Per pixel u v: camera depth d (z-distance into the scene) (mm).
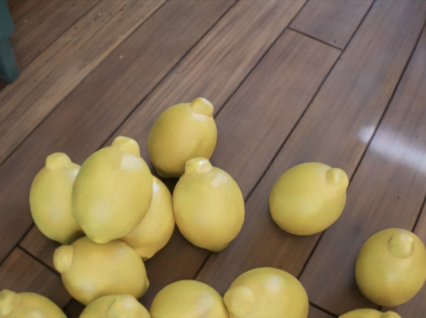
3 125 588
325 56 669
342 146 583
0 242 500
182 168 516
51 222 459
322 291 482
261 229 520
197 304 397
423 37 703
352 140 589
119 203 402
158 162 520
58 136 580
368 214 532
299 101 621
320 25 705
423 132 600
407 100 629
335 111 613
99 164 407
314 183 465
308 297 478
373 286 427
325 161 571
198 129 507
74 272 419
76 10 713
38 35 681
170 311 396
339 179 462
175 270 492
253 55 664
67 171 466
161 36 681
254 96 623
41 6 719
